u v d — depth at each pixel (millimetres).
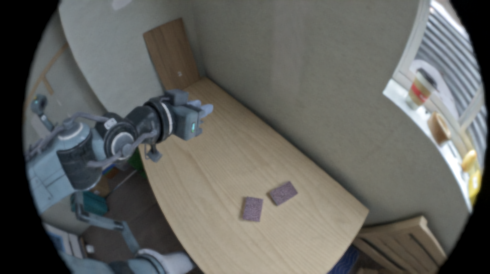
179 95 211
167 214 502
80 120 803
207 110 301
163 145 729
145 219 1012
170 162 666
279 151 703
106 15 313
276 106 714
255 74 689
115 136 105
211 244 439
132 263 168
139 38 605
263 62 594
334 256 373
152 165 650
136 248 267
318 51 373
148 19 564
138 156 1114
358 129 409
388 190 380
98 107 985
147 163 655
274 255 412
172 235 961
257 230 483
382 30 185
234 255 414
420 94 199
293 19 358
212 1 542
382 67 242
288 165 656
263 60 586
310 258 388
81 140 62
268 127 793
